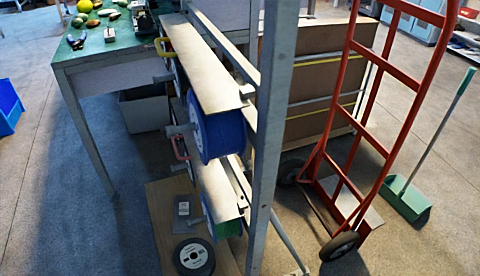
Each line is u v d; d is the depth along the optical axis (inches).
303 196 55.28
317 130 65.32
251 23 41.28
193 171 33.51
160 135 69.02
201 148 20.66
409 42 127.18
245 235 48.53
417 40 128.40
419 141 68.53
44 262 42.12
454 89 91.79
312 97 57.72
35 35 131.56
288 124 60.17
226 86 19.32
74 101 38.18
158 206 46.44
